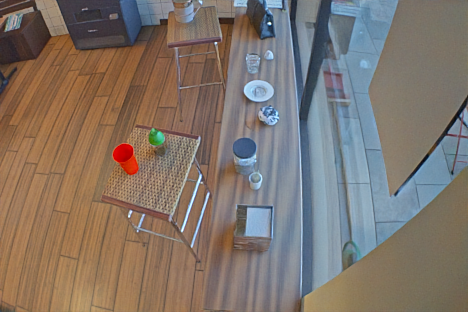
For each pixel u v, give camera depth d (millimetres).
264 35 1483
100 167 2298
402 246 297
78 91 2778
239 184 1070
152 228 2025
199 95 2656
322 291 623
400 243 303
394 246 318
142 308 1723
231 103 1269
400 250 300
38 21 3057
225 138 1176
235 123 1212
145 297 1764
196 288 1798
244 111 1244
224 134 1186
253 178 1021
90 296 1753
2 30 2901
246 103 1266
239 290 873
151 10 3132
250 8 1530
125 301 1746
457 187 205
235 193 1052
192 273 1853
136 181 1346
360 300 394
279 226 982
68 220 2056
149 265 1883
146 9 3121
